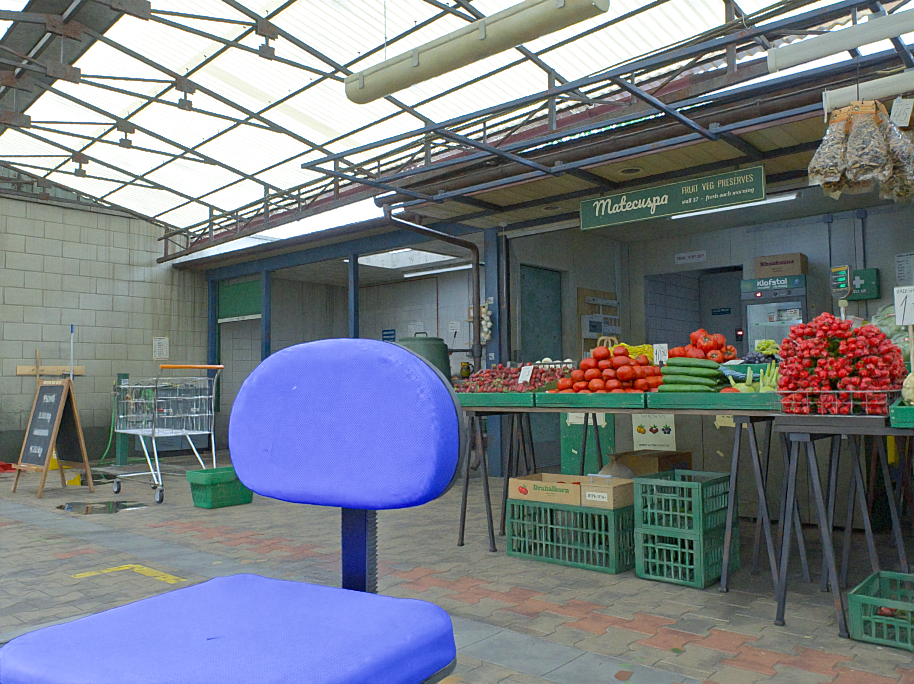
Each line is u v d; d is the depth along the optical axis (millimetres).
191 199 8433
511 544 3671
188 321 9957
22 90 6192
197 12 5021
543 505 3556
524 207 6011
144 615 966
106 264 9178
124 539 4209
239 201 8473
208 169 7675
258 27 4883
